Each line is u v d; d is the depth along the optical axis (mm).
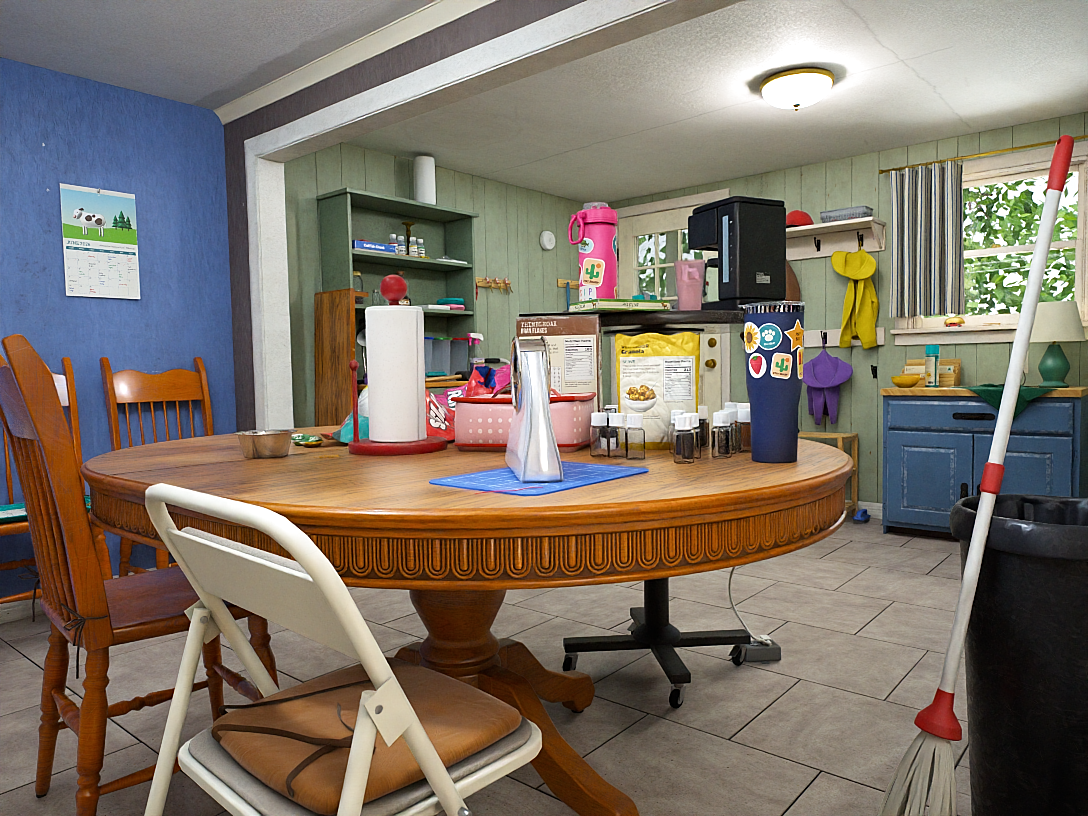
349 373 3589
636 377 1510
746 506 1017
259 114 3296
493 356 4888
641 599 3015
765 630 2639
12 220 2883
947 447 3817
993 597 1388
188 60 2908
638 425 1361
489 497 1003
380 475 1233
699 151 4294
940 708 1357
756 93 3386
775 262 2121
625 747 1851
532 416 1111
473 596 1607
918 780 1347
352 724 964
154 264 3281
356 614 733
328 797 805
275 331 3405
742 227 2060
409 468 1312
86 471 1389
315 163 3870
